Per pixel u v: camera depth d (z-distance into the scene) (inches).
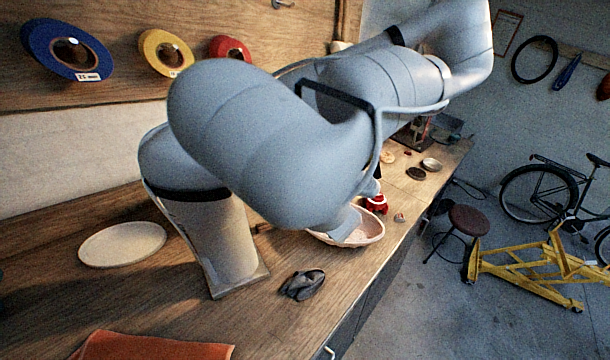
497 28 84.25
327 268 23.07
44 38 12.94
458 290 67.93
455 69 11.67
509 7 80.25
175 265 19.55
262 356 16.44
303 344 17.64
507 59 87.72
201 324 16.93
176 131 4.36
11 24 12.99
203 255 16.32
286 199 4.25
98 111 17.81
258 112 4.18
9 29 13.01
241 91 4.26
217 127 4.09
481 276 74.43
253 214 25.75
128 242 19.71
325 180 4.47
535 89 88.41
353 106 5.80
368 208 29.68
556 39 78.91
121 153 20.11
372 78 6.14
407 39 10.83
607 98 79.24
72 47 13.61
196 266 19.93
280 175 4.11
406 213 32.95
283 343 17.36
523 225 104.21
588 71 79.26
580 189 98.56
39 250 17.80
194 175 11.82
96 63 14.90
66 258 17.86
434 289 66.02
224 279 18.40
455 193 109.99
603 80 76.51
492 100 96.88
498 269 68.63
